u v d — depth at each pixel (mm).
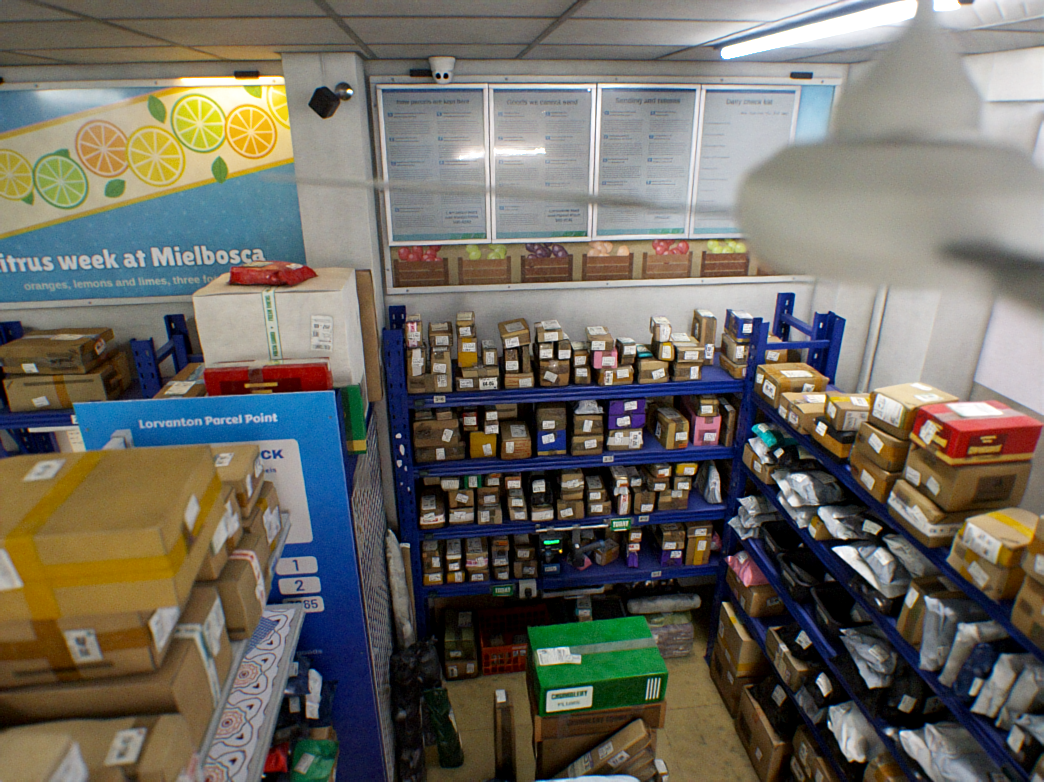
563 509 3162
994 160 368
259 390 2095
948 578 1887
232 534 1601
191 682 1272
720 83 2906
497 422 2945
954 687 1699
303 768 1902
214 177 2828
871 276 395
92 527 1057
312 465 2106
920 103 389
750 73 2923
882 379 3162
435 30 1933
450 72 2683
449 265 3095
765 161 459
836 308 3181
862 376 3319
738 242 3211
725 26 1875
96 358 2744
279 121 2773
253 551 1630
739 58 2771
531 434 3176
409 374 2794
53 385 2687
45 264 2883
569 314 3269
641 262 3195
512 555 3348
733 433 3202
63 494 1151
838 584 2565
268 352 2233
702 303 3327
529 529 3179
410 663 2735
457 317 2831
